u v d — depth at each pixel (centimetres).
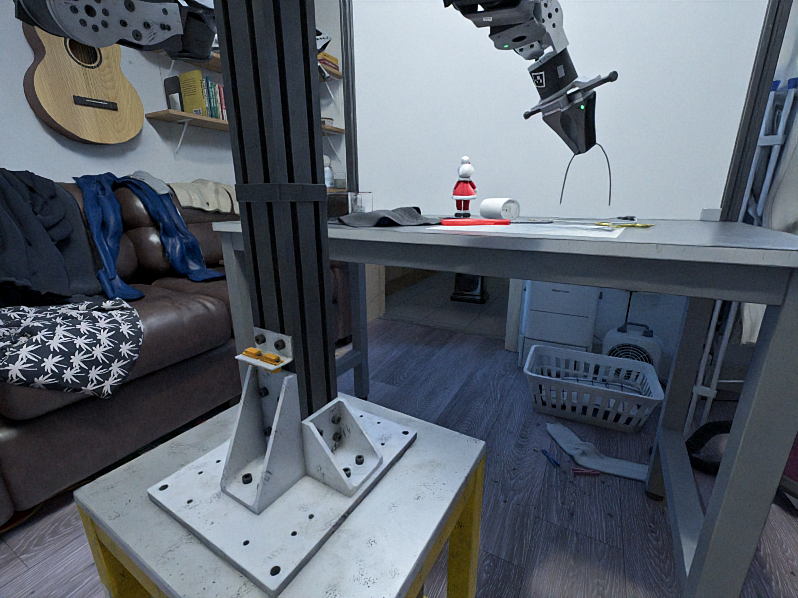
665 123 81.1
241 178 34.5
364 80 115.3
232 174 217.3
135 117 160.9
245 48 30.3
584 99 52.5
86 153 155.4
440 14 99.2
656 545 84.4
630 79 82.3
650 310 158.1
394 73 109.8
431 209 114.5
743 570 47.5
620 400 120.2
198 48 47.3
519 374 165.9
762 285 39.8
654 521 90.6
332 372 42.3
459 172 95.8
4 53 131.1
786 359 40.3
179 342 108.8
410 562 32.0
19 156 137.8
